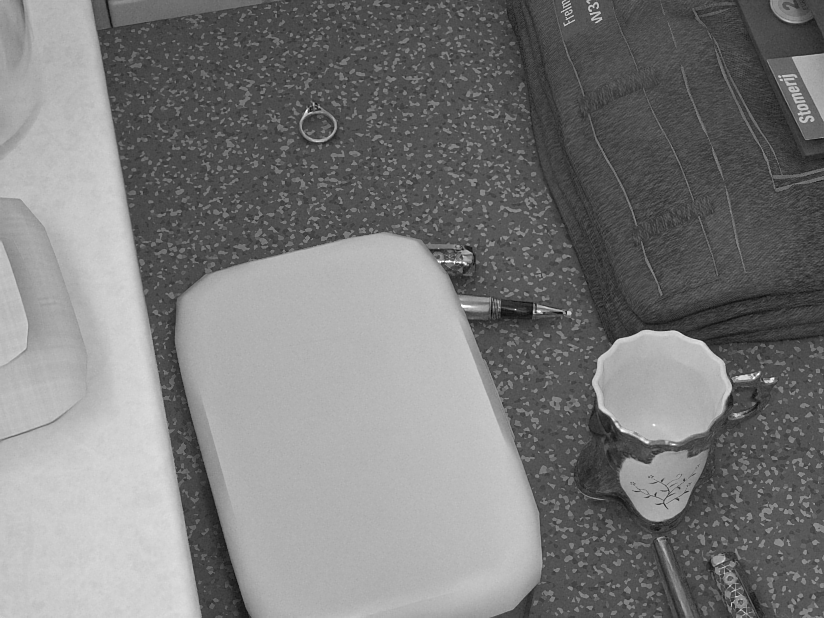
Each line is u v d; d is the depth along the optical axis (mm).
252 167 1004
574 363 936
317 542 735
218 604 862
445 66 1044
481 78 1039
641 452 836
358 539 735
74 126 602
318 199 992
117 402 544
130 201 991
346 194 994
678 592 853
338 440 760
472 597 723
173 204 990
